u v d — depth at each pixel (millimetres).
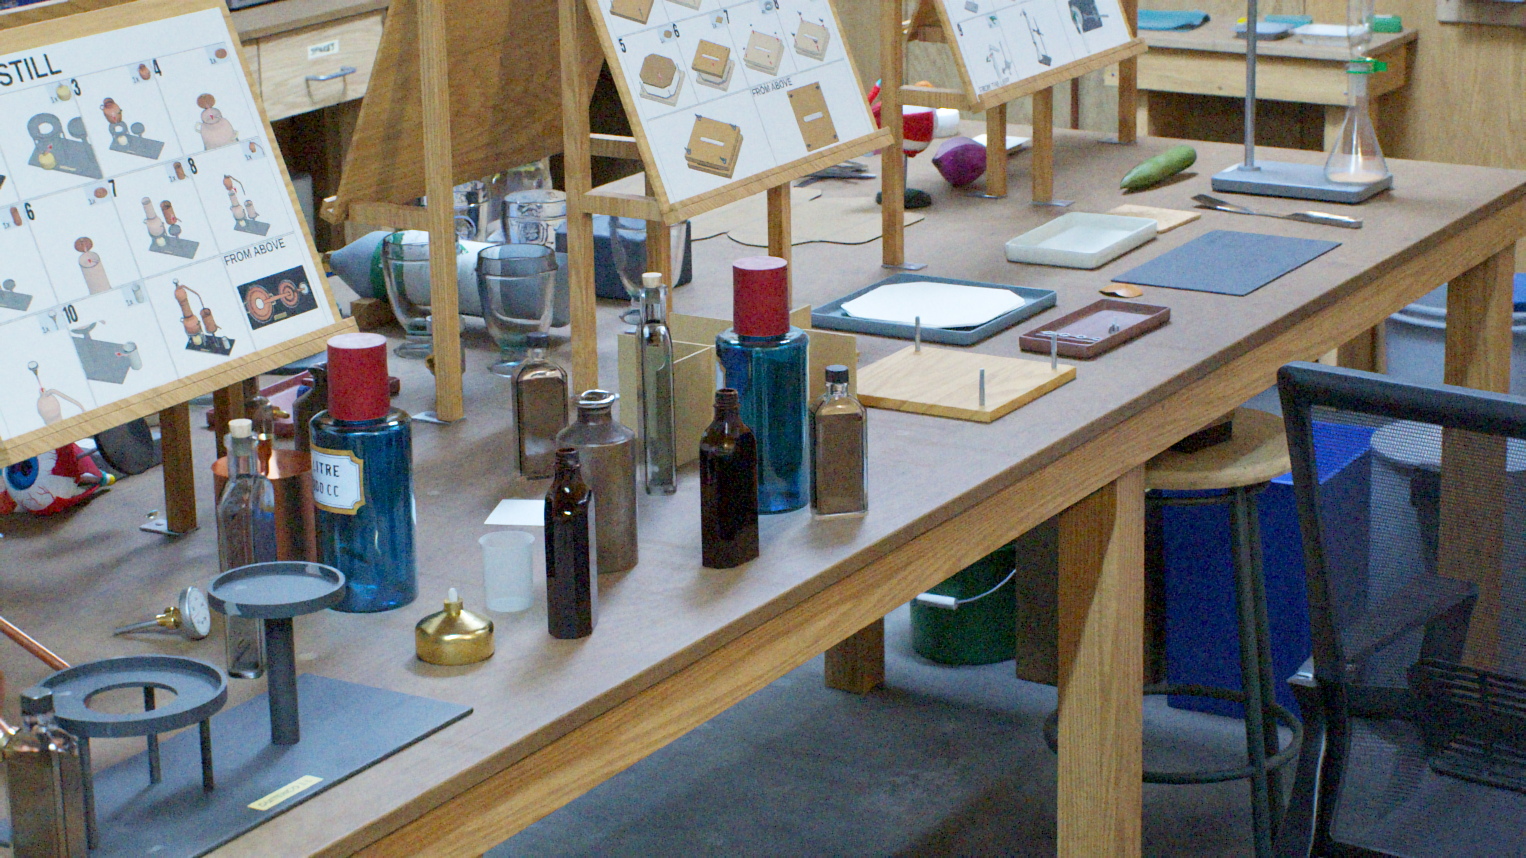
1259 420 4435
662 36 3553
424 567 3076
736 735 5131
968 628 5385
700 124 3570
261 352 2938
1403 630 3360
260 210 3000
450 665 2825
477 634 2824
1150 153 4788
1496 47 6644
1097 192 4547
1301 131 6902
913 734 5120
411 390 3658
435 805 2576
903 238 4159
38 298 2765
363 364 2911
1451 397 3162
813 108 3749
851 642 5276
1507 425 3130
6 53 2804
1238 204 4459
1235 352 3786
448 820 2611
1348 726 3428
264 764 2607
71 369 2775
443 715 2701
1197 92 6688
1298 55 6540
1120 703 3700
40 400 2740
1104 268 4130
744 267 3162
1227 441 4345
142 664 2553
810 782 4944
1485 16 6628
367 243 3931
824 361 3441
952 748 5061
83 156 2844
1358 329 4128
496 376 3706
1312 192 4462
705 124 3577
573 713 2724
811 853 4695
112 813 2519
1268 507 5030
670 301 3855
